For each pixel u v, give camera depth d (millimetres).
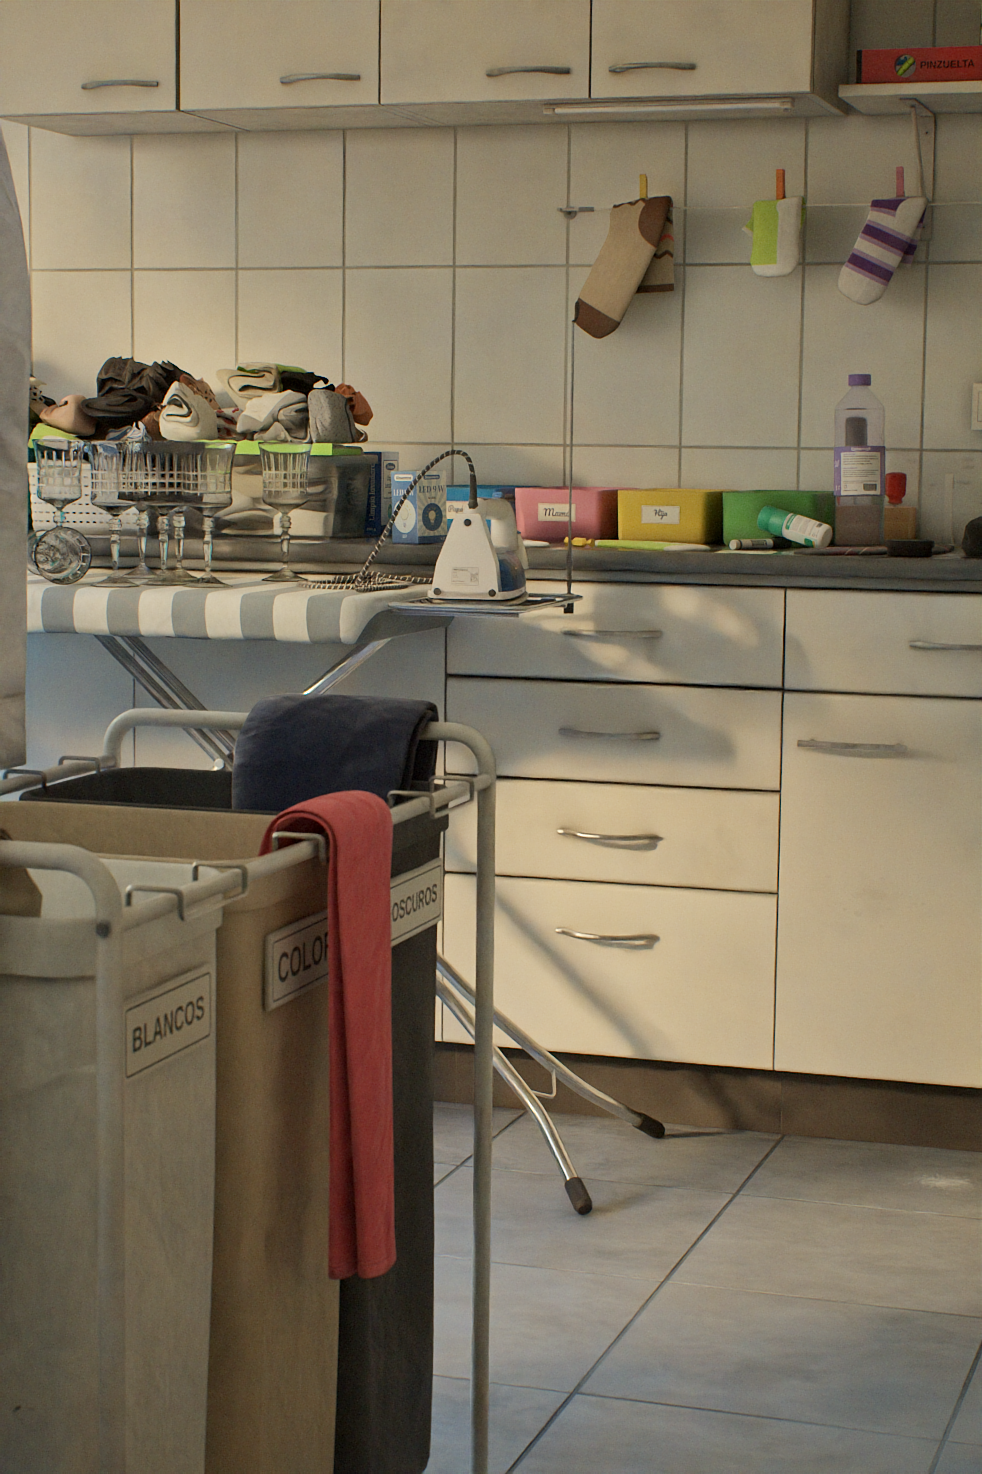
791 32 3974
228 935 1820
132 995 1645
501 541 3803
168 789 2311
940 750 3824
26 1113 1614
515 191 4454
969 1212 3638
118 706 4227
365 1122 1889
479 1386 2297
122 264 4693
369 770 2222
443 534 4092
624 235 4322
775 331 4343
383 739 2221
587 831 4005
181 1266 1750
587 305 4365
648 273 4333
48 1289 1625
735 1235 3520
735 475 4391
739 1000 3960
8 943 1595
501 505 3745
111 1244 1572
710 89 4022
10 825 2090
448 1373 2990
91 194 4697
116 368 4529
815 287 4315
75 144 4696
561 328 4456
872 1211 3638
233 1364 1864
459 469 4540
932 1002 3869
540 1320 3172
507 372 4494
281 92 4237
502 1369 3005
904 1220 3598
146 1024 1658
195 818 2045
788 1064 3947
